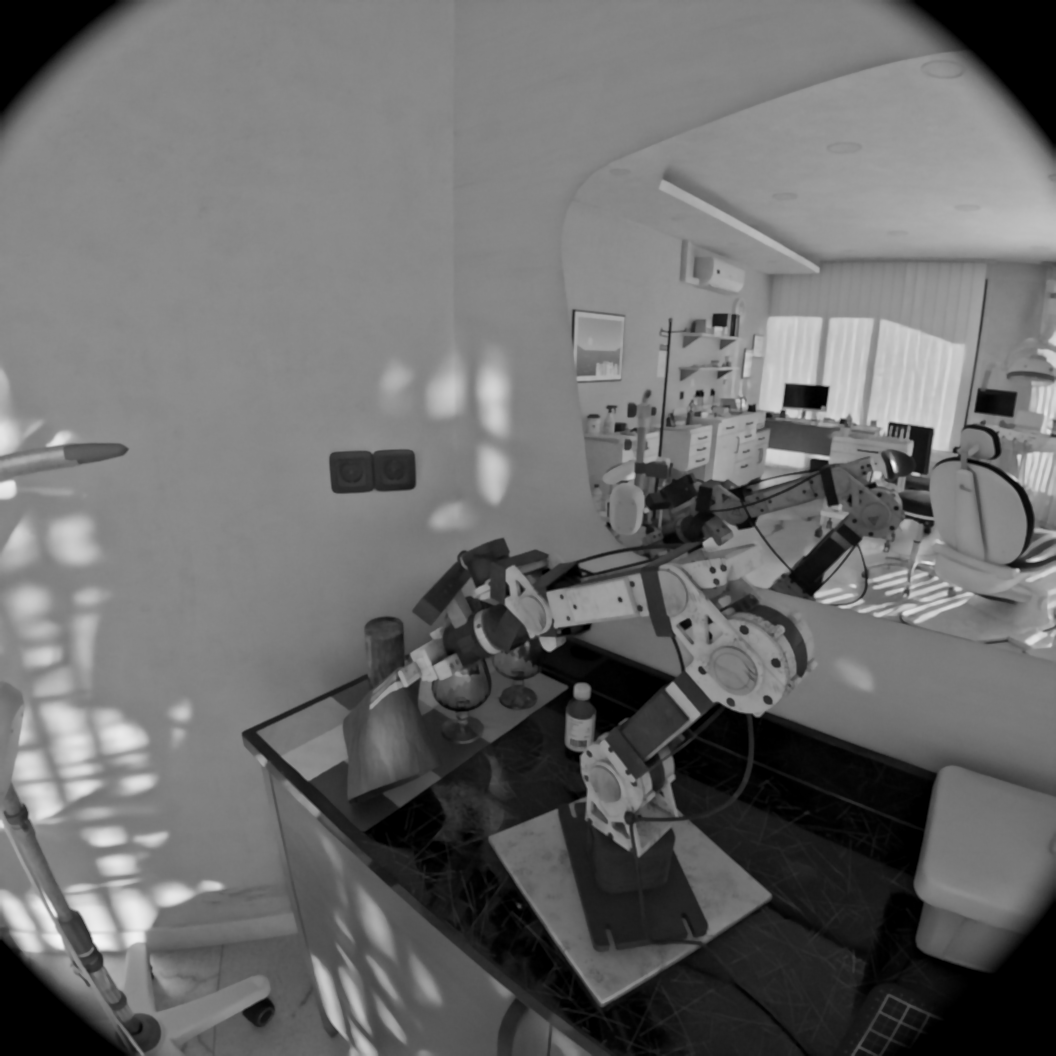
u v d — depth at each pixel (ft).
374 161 3.217
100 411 3.171
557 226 2.979
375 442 3.699
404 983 2.530
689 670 1.657
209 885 4.296
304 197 3.169
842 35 1.914
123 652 3.600
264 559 3.707
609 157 2.696
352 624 4.013
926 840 1.784
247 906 4.458
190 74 2.791
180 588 3.599
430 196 3.364
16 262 2.803
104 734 3.710
